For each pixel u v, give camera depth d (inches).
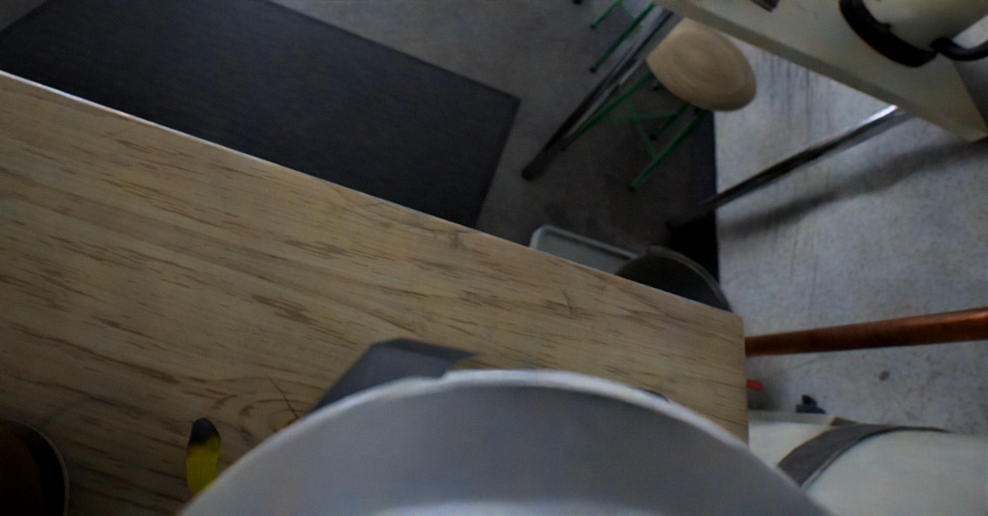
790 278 36.82
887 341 12.94
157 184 6.64
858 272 31.51
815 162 35.29
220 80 43.97
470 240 7.68
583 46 63.76
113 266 5.92
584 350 7.25
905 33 26.40
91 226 6.09
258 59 46.51
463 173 46.63
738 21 24.30
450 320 6.88
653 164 48.17
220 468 5.18
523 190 47.98
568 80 59.10
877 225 31.59
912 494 10.19
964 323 11.23
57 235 5.91
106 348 5.45
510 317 7.18
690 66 39.82
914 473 10.83
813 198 37.93
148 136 6.97
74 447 4.89
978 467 10.16
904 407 25.42
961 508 9.19
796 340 15.62
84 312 5.57
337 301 6.55
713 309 8.39
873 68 26.26
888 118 29.99
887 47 27.02
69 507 4.62
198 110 41.67
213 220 6.62
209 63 44.59
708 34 43.54
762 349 16.91
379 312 6.64
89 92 39.44
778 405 33.05
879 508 10.27
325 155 43.14
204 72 43.91
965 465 10.41
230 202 6.82
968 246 25.72
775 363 34.82
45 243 5.82
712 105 37.92
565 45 62.70
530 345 7.04
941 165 29.03
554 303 7.52
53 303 5.51
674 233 50.95
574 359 7.12
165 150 6.94
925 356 25.51
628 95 43.33
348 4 54.66
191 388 5.50
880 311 28.97
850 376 29.05
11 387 4.98
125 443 5.04
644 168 54.85
